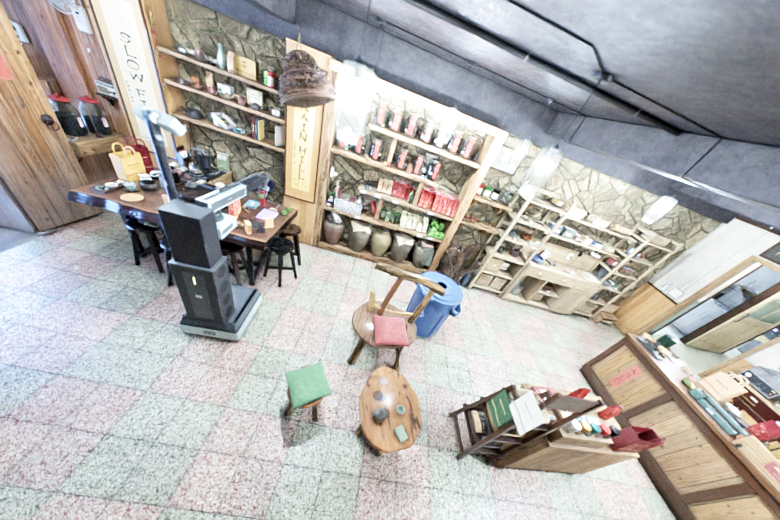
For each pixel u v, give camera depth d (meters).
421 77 2.749
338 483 1.804
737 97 0.960
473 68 2.524
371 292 2.498
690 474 2.374
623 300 5.106
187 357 2.121
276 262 3.359
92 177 2.963
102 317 2.147
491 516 1.948
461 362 3.054
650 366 2.843
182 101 2.905
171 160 3.086
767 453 1.994
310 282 3.275
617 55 1.024
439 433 2.310
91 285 2.328
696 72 0.906
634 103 1.532
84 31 2.408
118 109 2.856
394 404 1.939
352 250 3.970
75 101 2.766
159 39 2.455
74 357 1.874
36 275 2.238
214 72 2.762
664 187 3.548
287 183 3.262
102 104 2.825
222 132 3.142
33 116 2.247
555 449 1.843
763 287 5.284
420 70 2.710
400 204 3.463
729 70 0.813
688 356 5.134
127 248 2.769
